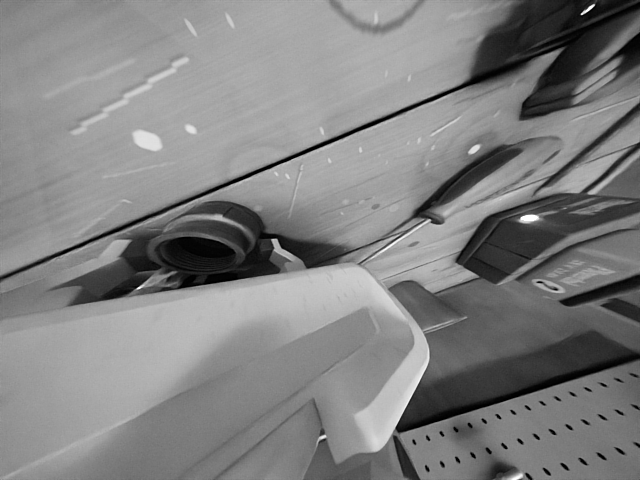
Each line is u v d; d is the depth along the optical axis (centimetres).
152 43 5.2
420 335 6.8
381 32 6.3
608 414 19.8
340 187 11.0
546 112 9.9
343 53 6.4
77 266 5.3
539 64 8.4
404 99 8.1
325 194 11.1
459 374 28.0
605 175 18.2
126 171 7.5
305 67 6.5
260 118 7.3
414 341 6.2
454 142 10.6
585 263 14.5
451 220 17.7
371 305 8.0
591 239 15.0
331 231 14.1
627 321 26.5
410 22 6.3
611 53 7.1
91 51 5.1
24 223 8.0
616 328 26.2
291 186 10.1
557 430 20.0
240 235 8.1
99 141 6.6
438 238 20.1
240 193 9.6
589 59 7.4
